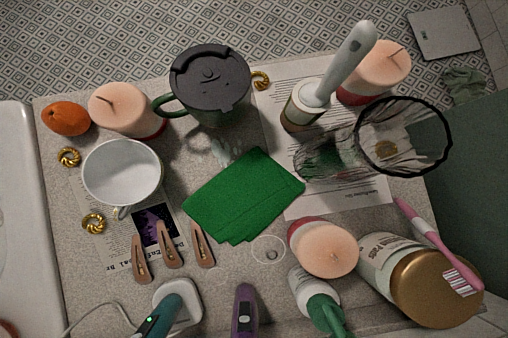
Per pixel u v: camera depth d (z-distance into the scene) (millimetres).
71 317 356
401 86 1239
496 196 309
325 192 369
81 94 385
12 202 367
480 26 1235
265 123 379
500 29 1143
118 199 333
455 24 1242
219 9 1279
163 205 369
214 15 1276
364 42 157
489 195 318
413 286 246
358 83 312
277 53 1257
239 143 377
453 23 1243
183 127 380
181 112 338
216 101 269
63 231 367
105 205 369
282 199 360
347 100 363
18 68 1256
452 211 385
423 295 245
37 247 357
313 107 269
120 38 1268
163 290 340
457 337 276
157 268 362
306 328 326
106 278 361
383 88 305
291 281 328
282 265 361
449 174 375
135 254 352
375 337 303
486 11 1182
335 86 223
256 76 386
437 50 1230
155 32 1270
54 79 1250
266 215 361
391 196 368
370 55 293
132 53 1260
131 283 360
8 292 355
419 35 1237
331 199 368
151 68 1253
